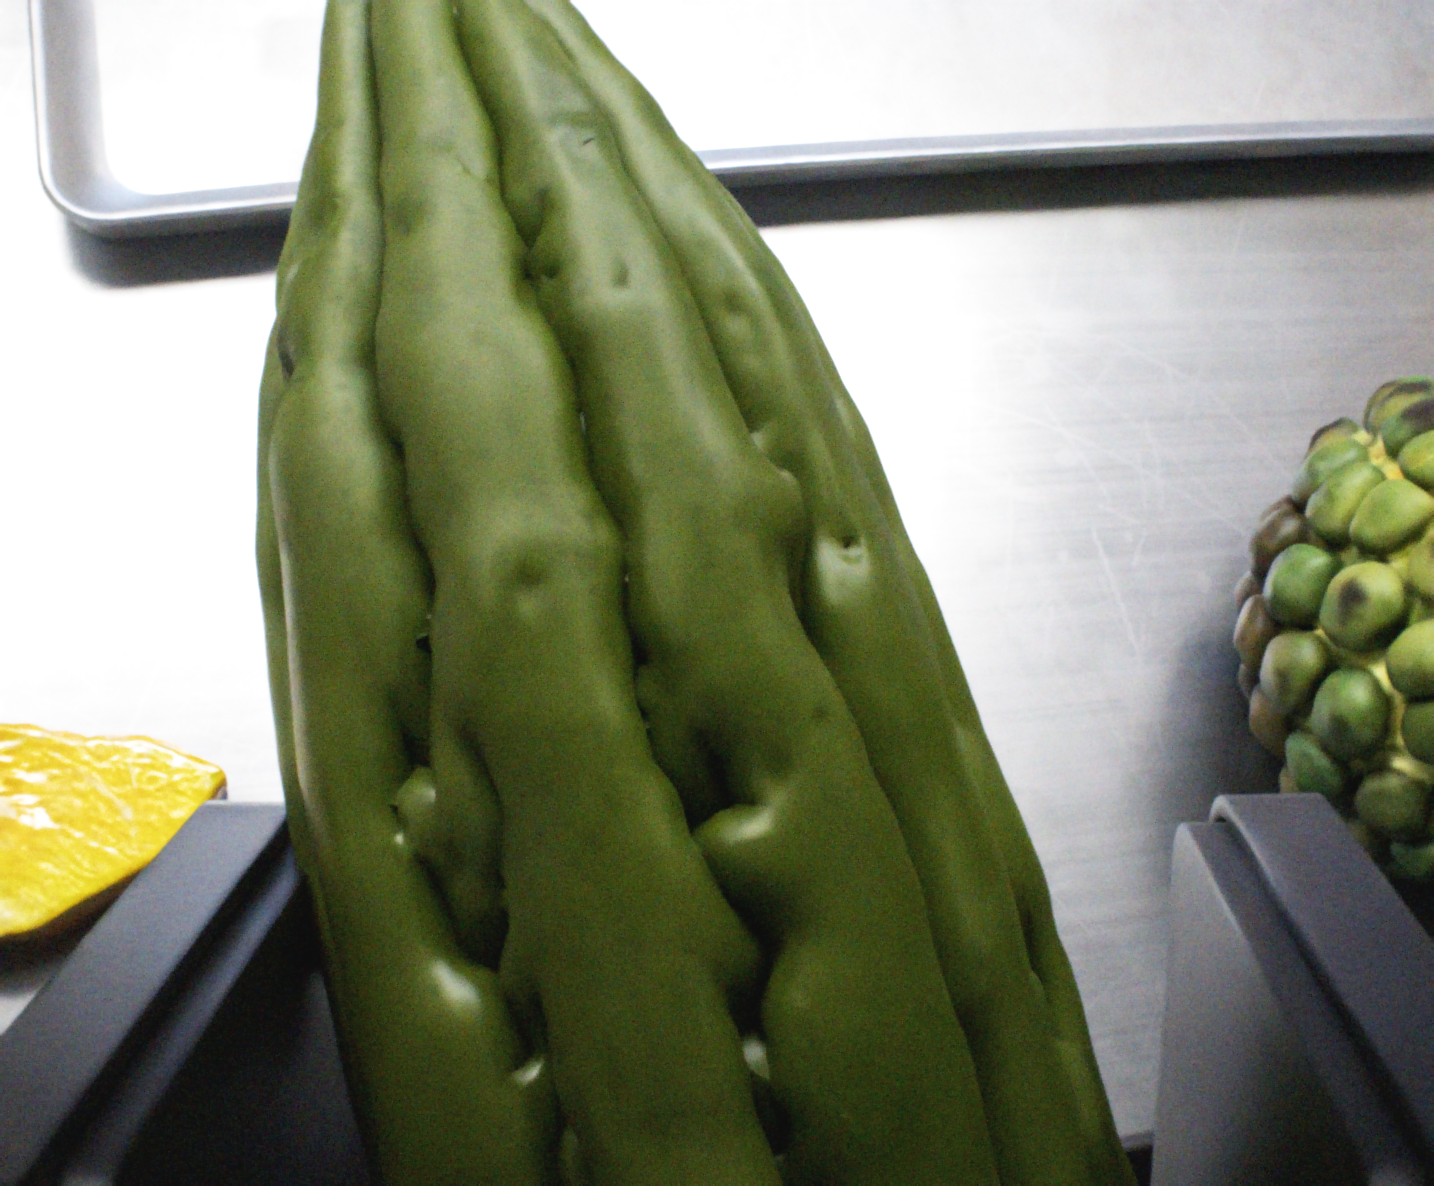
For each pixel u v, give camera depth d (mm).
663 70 373
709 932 73
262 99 351
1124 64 401
